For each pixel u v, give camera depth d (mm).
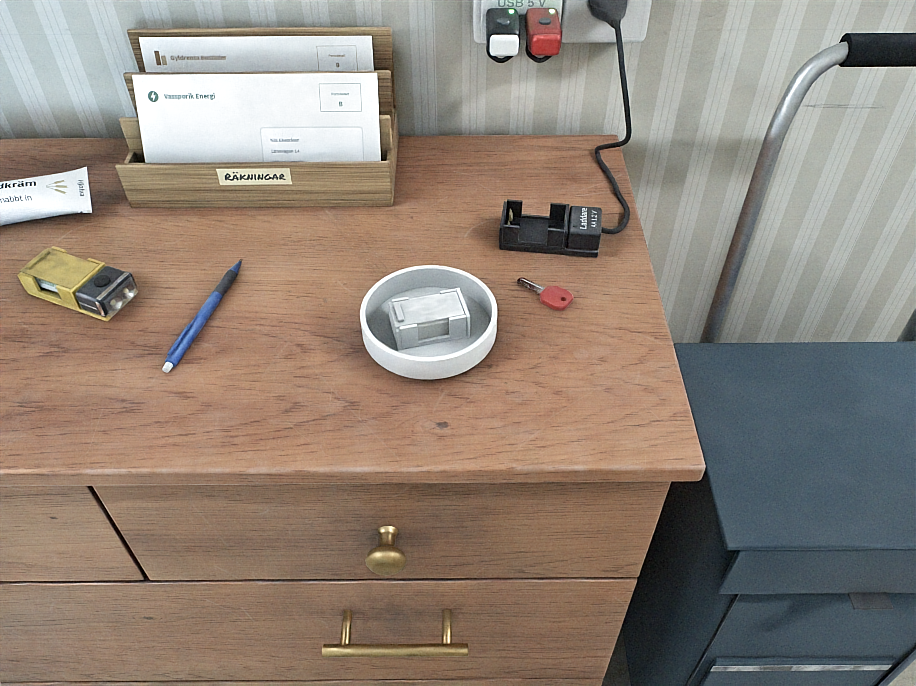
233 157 764
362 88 740
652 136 891
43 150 852
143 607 754
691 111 869
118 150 851
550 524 646
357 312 677
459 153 844
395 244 740
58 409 605
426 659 848
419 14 789
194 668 863
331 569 700
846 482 793
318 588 727
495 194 793
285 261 724
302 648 825
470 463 569
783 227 987
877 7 786
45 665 855
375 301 655
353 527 648
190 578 711
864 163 919
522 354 642
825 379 887
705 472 807
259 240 745
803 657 962
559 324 666
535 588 729
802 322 1109
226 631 794
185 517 636
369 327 648
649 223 981
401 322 618
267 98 743
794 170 925
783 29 802
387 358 605
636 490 610
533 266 717
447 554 682
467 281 661
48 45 811
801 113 871
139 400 611
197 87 740
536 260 723
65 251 698
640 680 1120
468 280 660
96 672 870
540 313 675
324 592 733
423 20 793
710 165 920
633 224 758
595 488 608
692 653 960
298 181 757
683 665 989
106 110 865
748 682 1010
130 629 789
